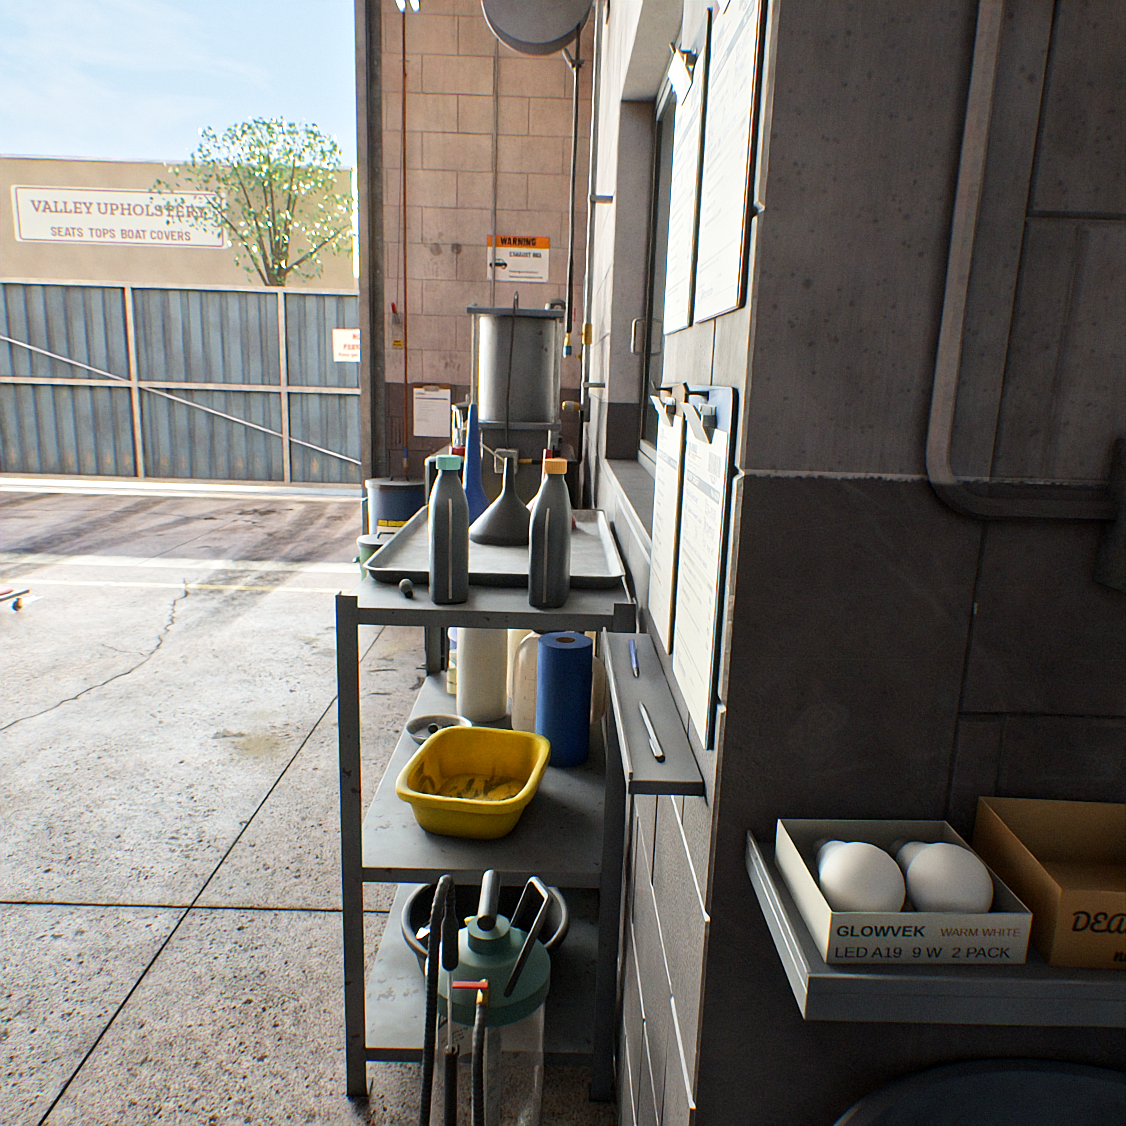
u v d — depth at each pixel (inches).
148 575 210.93
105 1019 68.25
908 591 27.89
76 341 336.35
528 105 190.98
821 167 25.15
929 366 26.37
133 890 85.05
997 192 25.33
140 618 175.34
